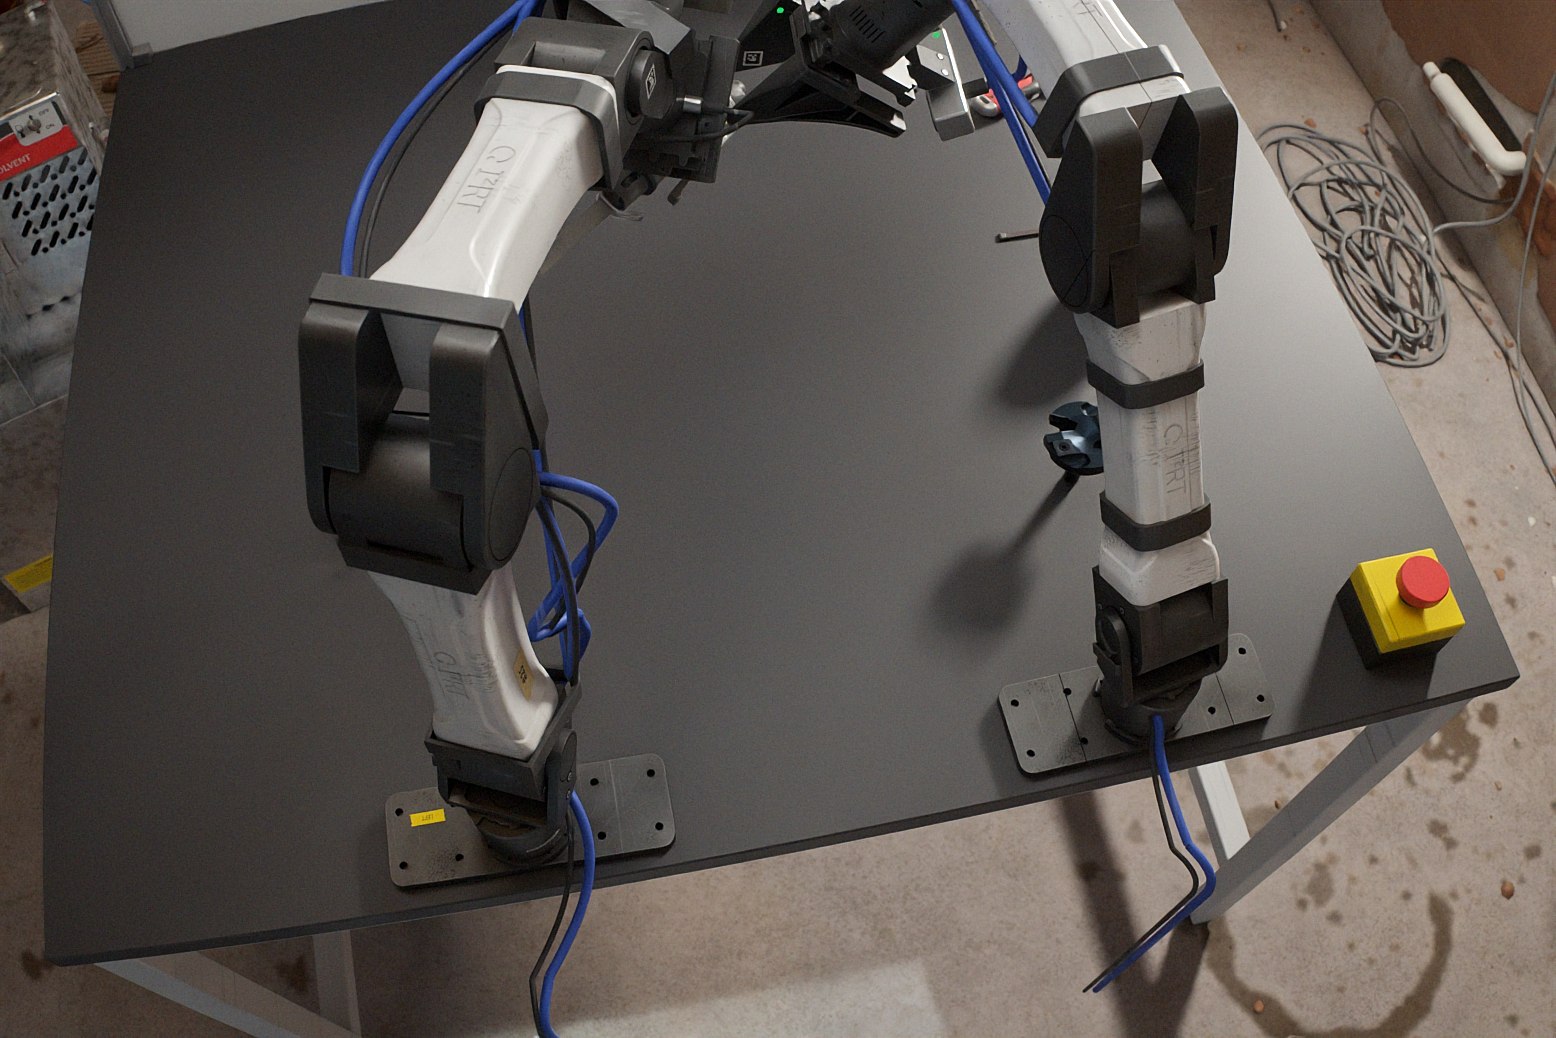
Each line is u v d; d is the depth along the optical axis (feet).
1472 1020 5.483
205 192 3.997
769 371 3.657
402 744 3.125
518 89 2.116
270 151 4.081
